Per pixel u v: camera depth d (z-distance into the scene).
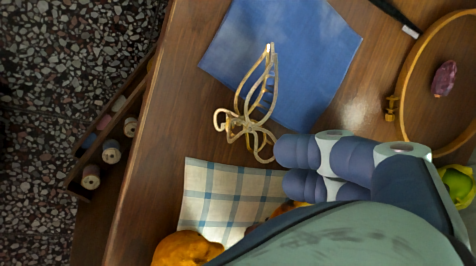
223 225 0.309
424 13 0.322
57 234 1.015
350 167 0.083
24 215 0.955
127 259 0.280
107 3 0.858
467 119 0.412
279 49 0.270
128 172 0.256
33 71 0.842
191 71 0.247
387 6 0.291
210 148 0.276
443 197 0.053
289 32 0.267
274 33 0.263
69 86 0.888
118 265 0.279
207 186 0.287
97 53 0.888
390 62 0.326
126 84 0.690
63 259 1.051
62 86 0.881
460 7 0.340
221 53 0.250
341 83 0.309
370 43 0.307
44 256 1.022
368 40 0.305
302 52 0.279
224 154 0.284
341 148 0.087
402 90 0.332
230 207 0.305
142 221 0.274
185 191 0.279
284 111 0.292
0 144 0.792
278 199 0.326
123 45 0.908
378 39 0.310
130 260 0.282
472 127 0.413
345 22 0.285
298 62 0.281
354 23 0.292
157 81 0.240
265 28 0.258
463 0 0.338
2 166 0.888
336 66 0.298
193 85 0.252
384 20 0.305
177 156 0.267
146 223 0.276
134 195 0.263
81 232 0.518
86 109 0.926
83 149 0.721
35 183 0.938
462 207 0.385
